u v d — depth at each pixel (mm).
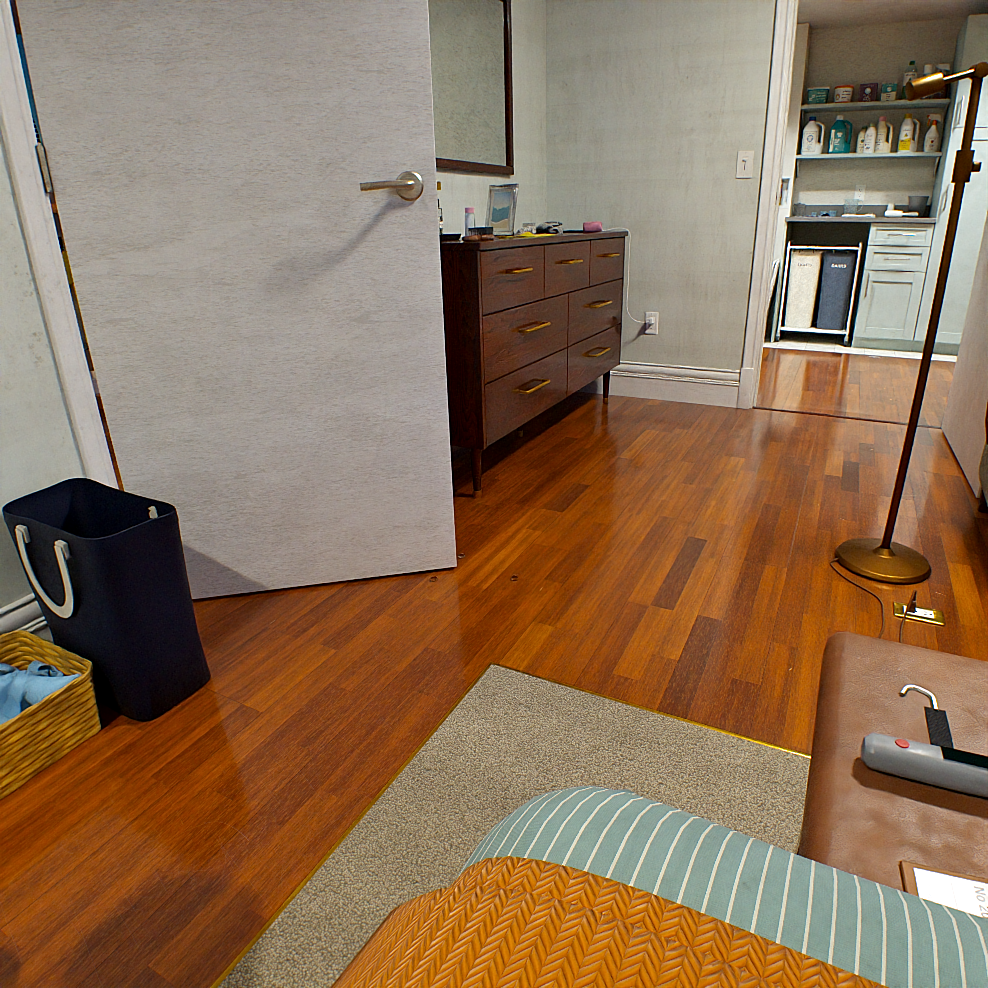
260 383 1564
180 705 1359
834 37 4570
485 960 272
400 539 1799
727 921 287
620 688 1382
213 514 1660
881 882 471
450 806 1109
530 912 290
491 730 1277
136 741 1261
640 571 1836
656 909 286
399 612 1675
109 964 856
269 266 1471
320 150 1404
